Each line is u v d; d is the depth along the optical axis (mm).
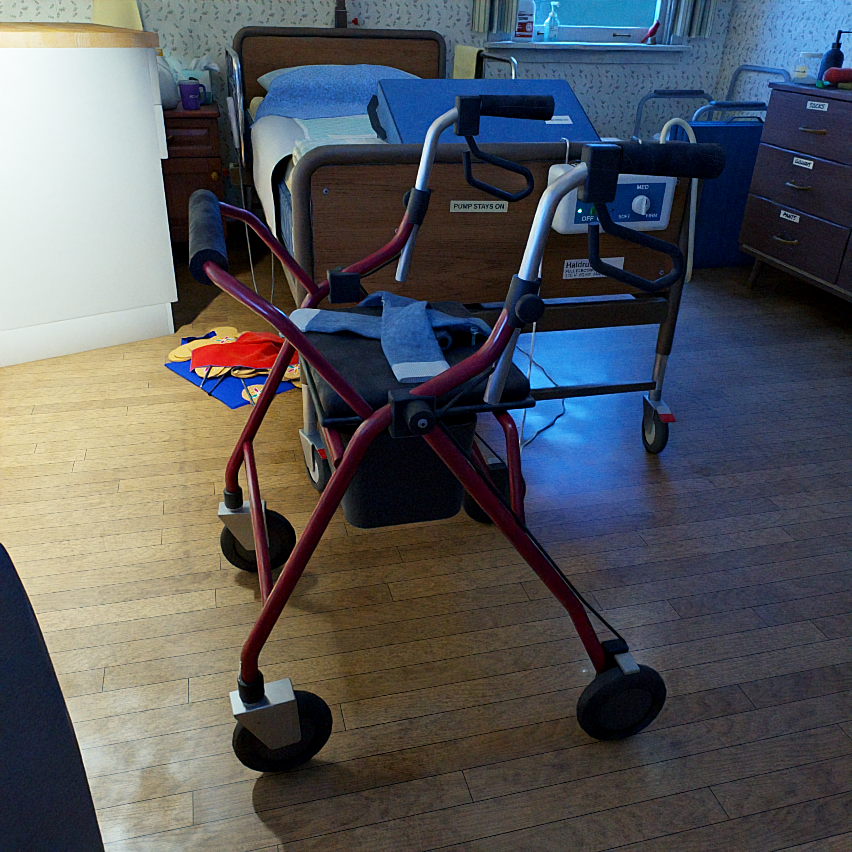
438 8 3560
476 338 1208
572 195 1618
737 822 1149
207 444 2065
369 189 1625
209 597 1543
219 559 1648
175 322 2818
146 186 2470
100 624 1469
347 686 1354
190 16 3333
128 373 2433
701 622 1521
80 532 1716
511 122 1871
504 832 1125
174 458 1998
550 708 1325
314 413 1830
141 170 2442
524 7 3602
